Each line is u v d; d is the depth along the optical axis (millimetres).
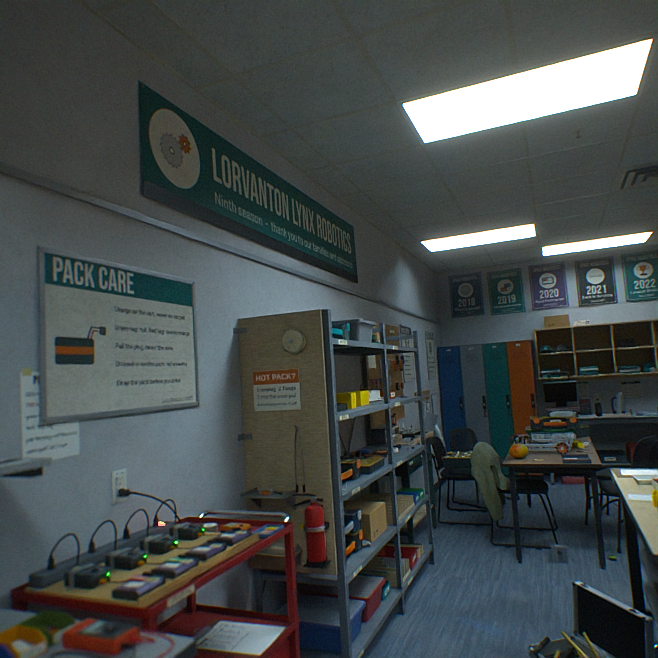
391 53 2416
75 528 1757
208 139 2678
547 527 4856
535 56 2509
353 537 2882
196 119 2609
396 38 2311
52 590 1496
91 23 2030
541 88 2789
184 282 2387
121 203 2088
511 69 2603
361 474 3095
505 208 4877
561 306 7197
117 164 2088
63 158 1851
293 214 3514
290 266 3419
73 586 1505
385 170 3794
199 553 1673
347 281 4369
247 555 1744
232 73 2491
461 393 7209
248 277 2925
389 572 3383
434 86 2718
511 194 4492
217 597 2413
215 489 2474
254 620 2074
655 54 2549
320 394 2576
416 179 4008
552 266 7273
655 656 2403
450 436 6080
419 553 3863
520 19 2235
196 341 2428
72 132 1898
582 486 6382
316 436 2570
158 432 2160
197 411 2405
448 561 4145
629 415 6317
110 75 2098
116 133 2098
